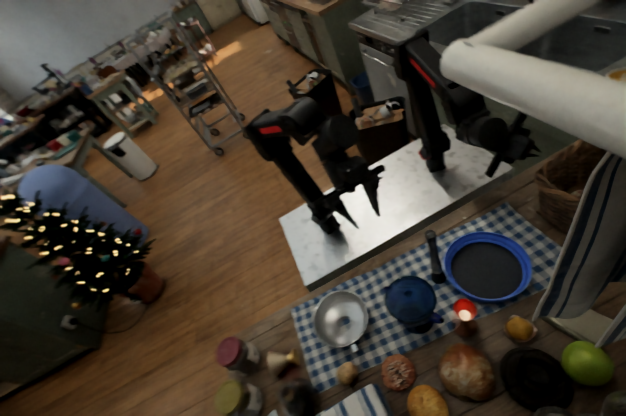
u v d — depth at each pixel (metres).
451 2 1.701
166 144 4.504
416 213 0.942
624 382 0.510
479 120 0.612
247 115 4.009
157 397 1.862
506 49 0.190
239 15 8.729
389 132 1.949
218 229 2.694
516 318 0.600
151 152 4.541
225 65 5.978
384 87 2.278
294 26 3.935
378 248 0.939
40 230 1.821
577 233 0.246
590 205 0.224
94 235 2.123
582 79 0.136
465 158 1.004
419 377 0.633
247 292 2.114
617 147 0.125
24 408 2.241
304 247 1.033
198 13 8.358
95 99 4.797
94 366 2.233
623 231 0.237
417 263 0.794
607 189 0.213
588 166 0.730
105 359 2.234
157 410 1.806
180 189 3.440
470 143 0.647
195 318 2.147
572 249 0.263
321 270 0.947
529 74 0.154
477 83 0.183
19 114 5.632
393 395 0.631
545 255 0.683
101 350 2.310
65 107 5.821
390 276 0.801
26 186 2.344
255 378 0.770
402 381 0.628
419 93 0.854
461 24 1.718
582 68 1.284
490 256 0.726
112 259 2.085
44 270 2.252
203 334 2.031
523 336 0.581
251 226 2.544
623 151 0.124
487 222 0.788
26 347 2.056
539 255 0.688
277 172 2.895
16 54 8.004
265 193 2.759
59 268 2.011
